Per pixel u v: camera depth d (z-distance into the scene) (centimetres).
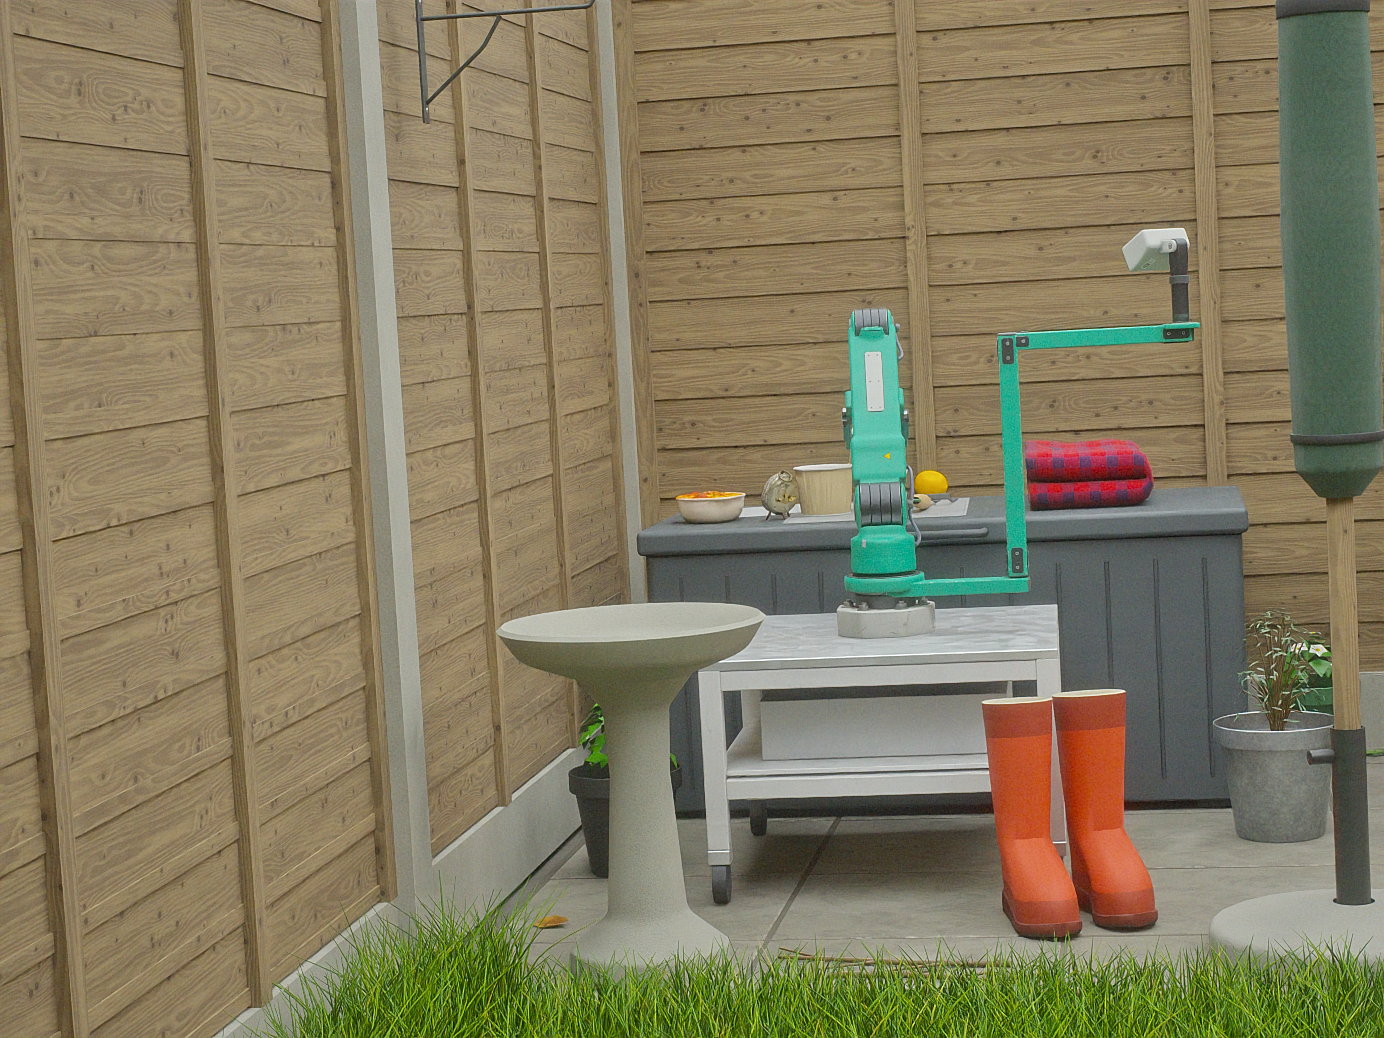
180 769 311.1
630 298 564.2
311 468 363.2
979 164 550.9
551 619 406.6
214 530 326.2
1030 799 413.4
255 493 341.5
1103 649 494.6
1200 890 430.7
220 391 325.4
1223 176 542.6
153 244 309.7
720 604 406.8
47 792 272.9
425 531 418.8
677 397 565.9
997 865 457.1
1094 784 416.5
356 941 370.6
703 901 442.4
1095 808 417.1
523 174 493.0
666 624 409.0
